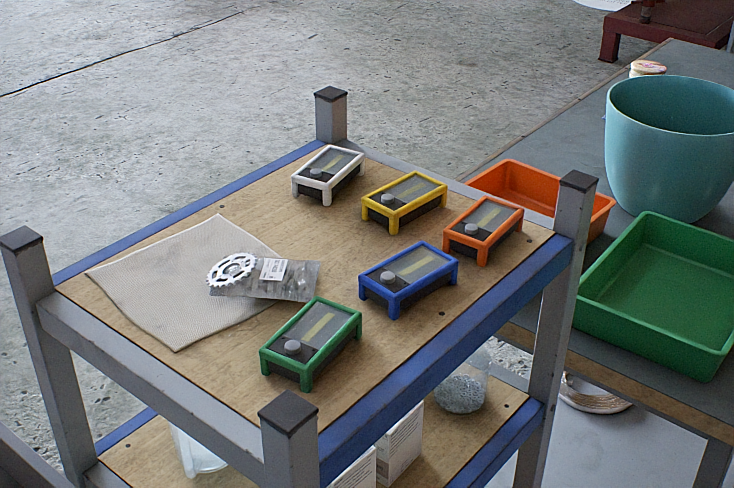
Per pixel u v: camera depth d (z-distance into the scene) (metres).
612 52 4.738
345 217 1.224
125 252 1.144
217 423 0.881
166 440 1.284
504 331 1.491
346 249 1.154
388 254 1.145
